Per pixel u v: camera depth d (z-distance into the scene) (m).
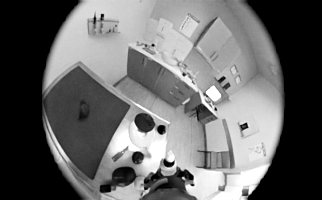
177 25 0.858
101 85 0.342
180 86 1.262
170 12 0.693
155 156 0.307
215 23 0.460
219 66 0.897
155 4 0.598
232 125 1.079
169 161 0.136
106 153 0.192
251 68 0.646
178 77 1.136
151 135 0.322
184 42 1.063
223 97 1.603
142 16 0.661
